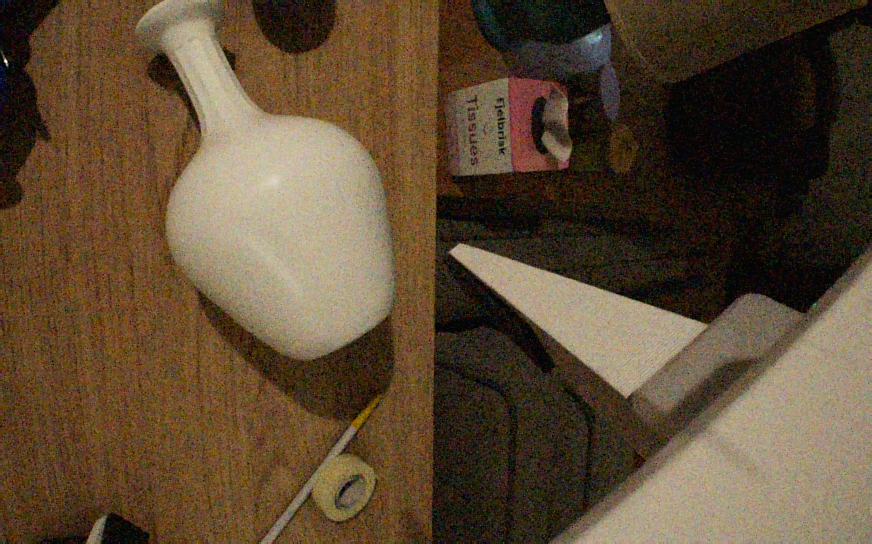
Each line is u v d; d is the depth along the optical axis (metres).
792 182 2.864
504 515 0.538
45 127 0.267
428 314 0.480
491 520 0.544
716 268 2.921
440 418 0.605
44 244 0.273
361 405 0.438
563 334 0.059
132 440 0.316
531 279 0.072
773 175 2.293
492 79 0.710
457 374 0.590
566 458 0.548
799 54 1.844
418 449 0.488
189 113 0.322
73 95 0.275
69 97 0.273
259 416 0.376
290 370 0.390
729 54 0.481
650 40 0.468
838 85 2.657
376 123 0.420
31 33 0.254
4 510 0.262
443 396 0.599
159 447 0.328
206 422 0.349
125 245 0.304
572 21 0.590
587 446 0.537
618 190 2.078
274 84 0.359
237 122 0.270
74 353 0.289
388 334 0.450
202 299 0.341
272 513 0.390
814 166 2.344
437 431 0.612
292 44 0.364
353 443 0.436
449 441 0.595
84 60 0.276
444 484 0.612
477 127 0.612
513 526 0.536
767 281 2.813
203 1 0.271
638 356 0.050
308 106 0.378
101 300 0.298
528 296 0.069
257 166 0.239
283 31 0.358
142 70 0.299
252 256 0.242
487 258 0.085
